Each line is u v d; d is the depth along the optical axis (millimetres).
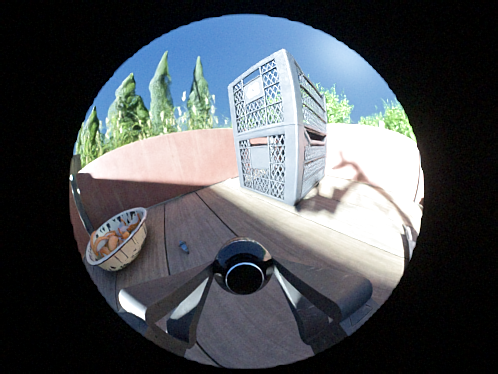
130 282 120
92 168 205
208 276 66
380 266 91
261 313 111
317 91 342
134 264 174
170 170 550
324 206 362
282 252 224
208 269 69
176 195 609
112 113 2014
